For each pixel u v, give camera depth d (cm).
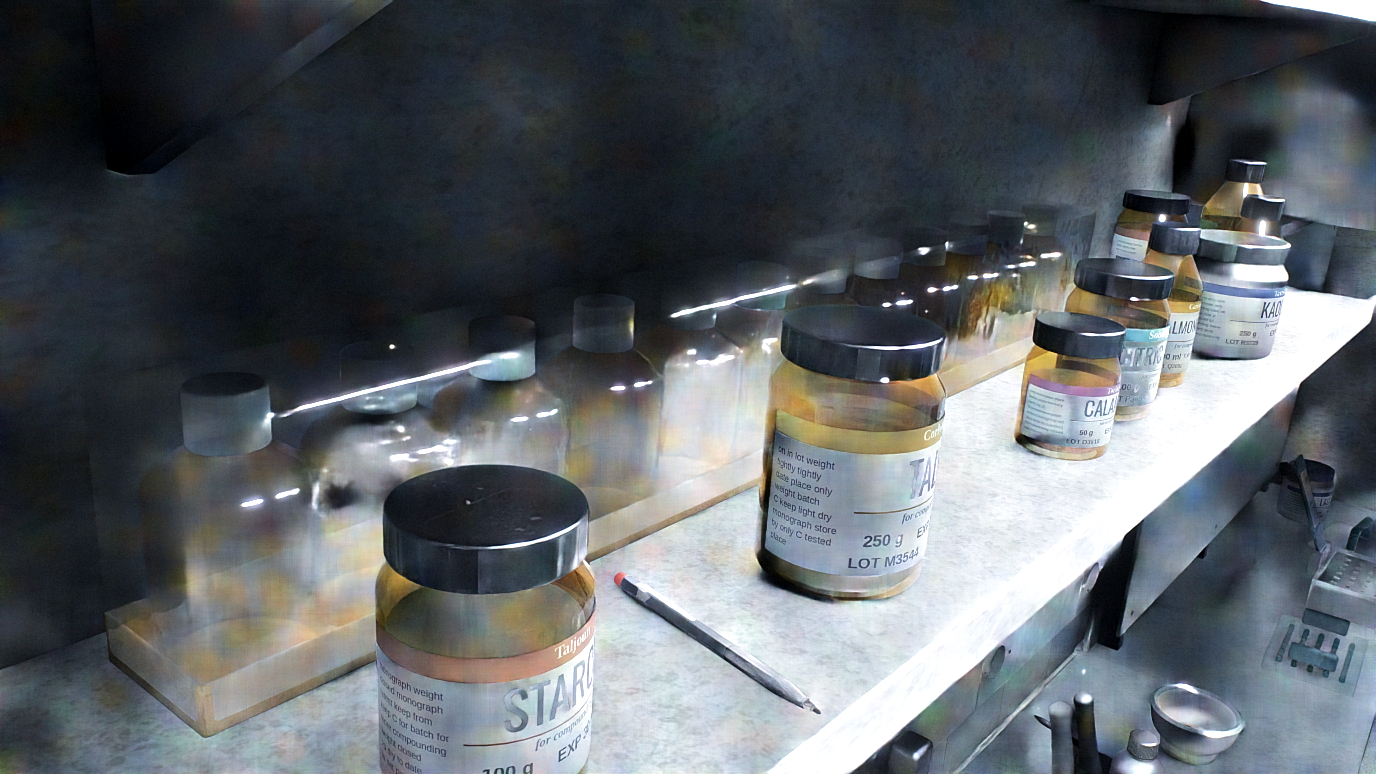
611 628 50.0
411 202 54.3
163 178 44.8
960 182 98.7
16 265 41.4
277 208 48.9
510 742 35.7
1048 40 105.5
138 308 45.3
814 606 53.0
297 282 50.5
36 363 42.8
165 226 45.3
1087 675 155.8
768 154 75.7
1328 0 83.2
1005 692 141.1
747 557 57.4
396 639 36.6
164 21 37.2
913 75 87.9
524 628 37.3
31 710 42.0
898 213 91.5
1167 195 119.5
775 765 40.7
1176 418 82.7
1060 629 139.1
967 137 97.6
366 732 42.0
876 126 85.6
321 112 49.4
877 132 85.9
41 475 43.9
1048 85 108.0
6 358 41.9
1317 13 93.5
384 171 52.6
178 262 46.1
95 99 42.1
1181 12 119.9
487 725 35.3
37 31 40.0
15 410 42.6
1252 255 96.1
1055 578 59.9
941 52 90.4
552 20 58.3
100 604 47.1
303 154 49.2
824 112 79.7
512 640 36.6
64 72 41.0
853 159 84.2
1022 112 105.0
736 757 41.9
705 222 72.3
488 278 59.2
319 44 33.2
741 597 53.4
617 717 43.8
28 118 40.5
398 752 36.6
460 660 34.5
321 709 43.1
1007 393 85.9
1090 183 122.9
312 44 33.1
